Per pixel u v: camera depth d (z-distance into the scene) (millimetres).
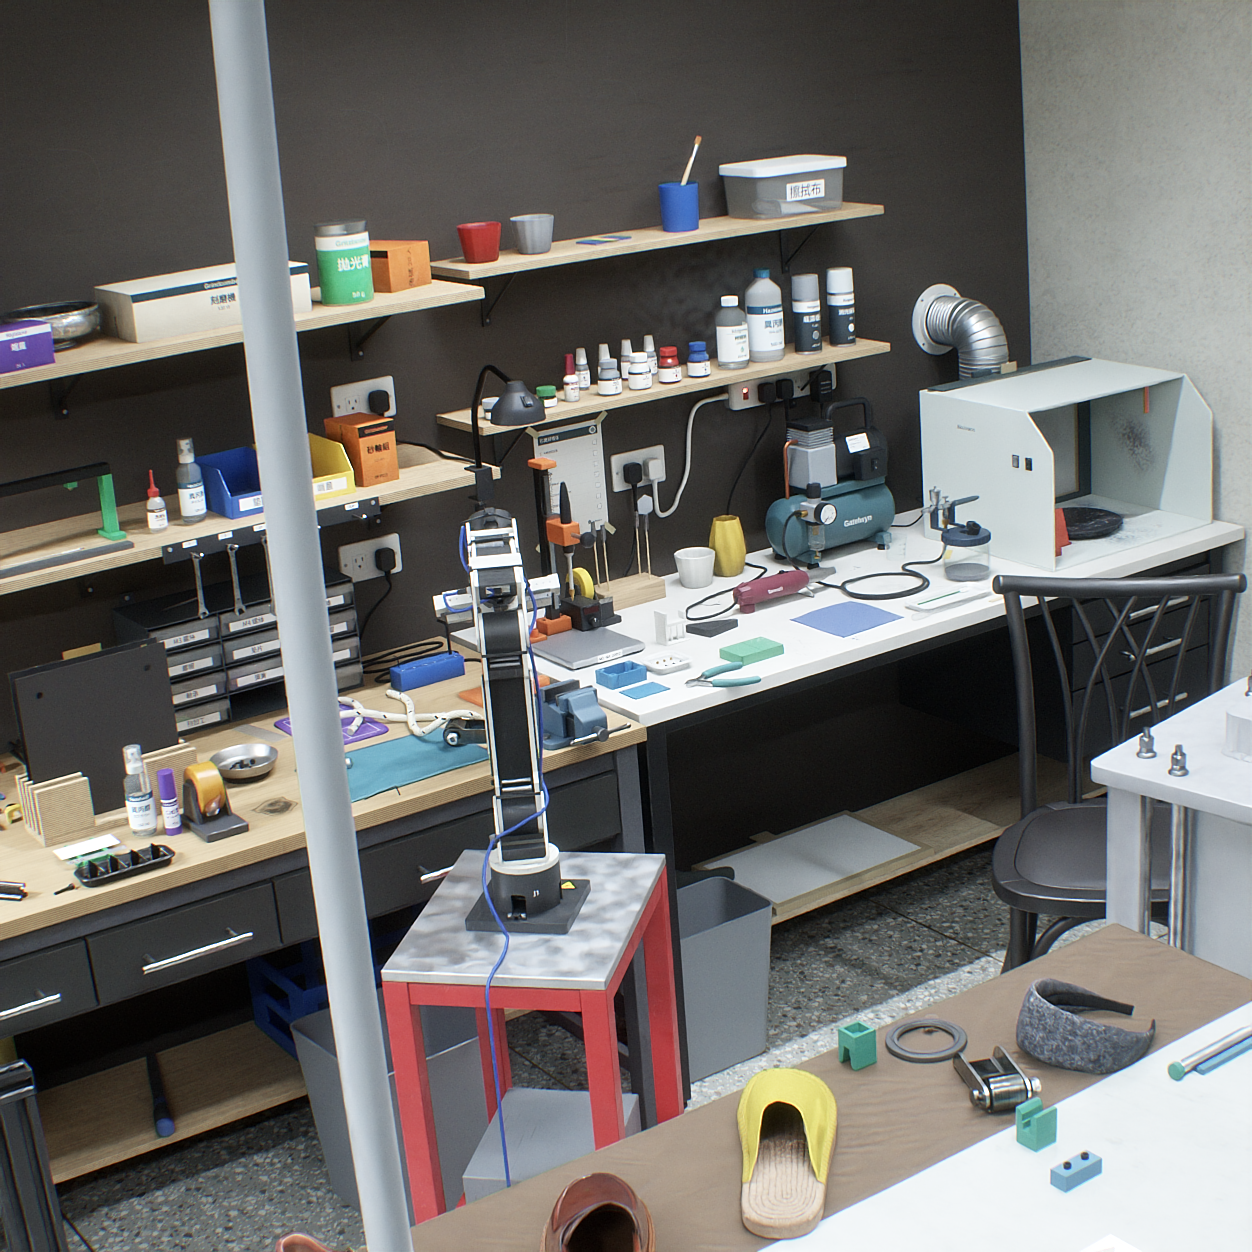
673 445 4030
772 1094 2035
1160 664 4114
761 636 3619
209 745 3337
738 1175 2018
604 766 3291
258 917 2975
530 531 3883
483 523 3033
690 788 4237
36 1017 2800
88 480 3360
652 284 3922
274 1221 3357
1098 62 4163
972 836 4239
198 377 3435
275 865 2985
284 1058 3542
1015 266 4454
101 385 3338
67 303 3194
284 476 787
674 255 3936
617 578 4021
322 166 3480
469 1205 1993
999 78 4316
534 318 3789
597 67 3748
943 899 4359
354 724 3344
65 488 3340
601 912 2845
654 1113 3497
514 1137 2975
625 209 3851
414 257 3415
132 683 3038
